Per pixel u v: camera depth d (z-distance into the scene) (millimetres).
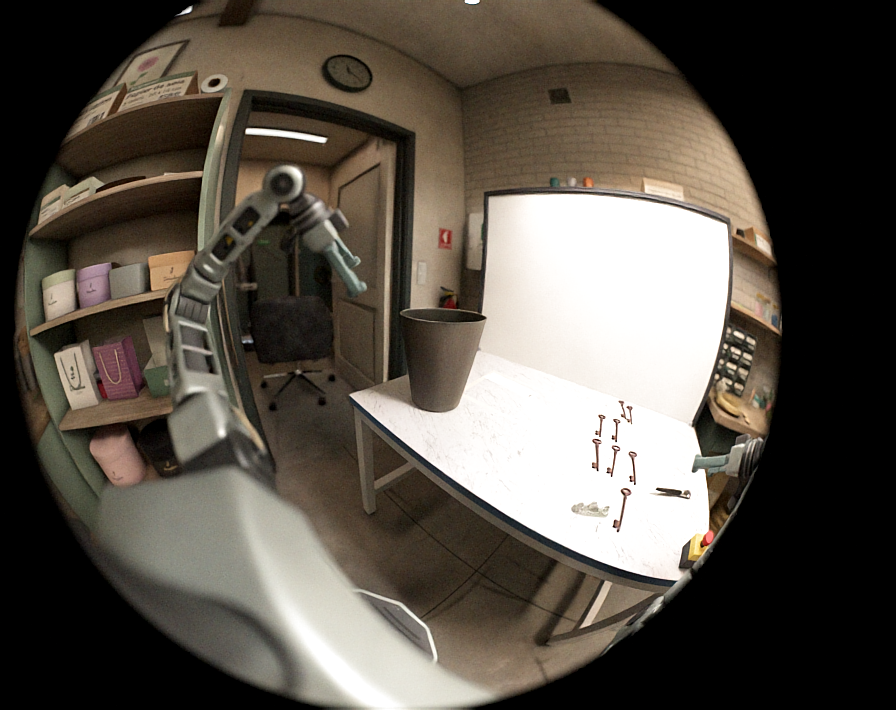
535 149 1139
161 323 545
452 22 524
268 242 3376
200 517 82
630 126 532
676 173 419
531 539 302
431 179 1429
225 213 749
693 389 375
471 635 307
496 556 696
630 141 592
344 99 881
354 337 2098
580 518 279
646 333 569
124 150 237
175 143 418
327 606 61
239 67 446
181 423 190
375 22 564
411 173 1298
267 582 59
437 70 1114
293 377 2040
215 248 301
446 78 1211
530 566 591
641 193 451
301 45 552
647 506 213
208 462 170
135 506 56
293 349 1724
